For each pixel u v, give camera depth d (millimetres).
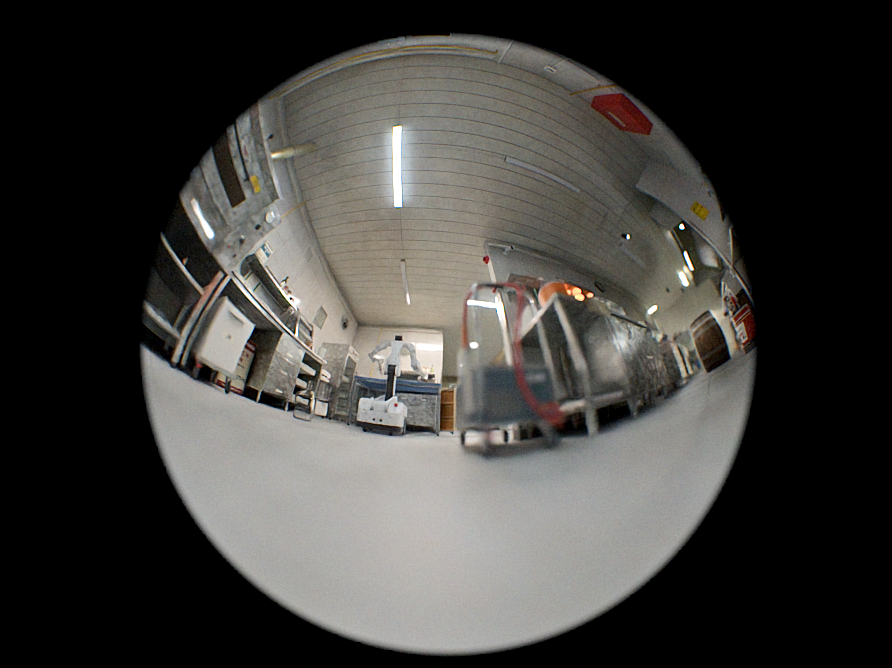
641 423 389
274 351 1136
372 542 75
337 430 1031
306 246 1942
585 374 667
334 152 947
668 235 722
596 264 2453
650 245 1485
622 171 704
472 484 277
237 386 752
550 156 1044
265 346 1134
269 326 1208
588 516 80
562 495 153
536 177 1388
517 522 117
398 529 107
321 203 1598
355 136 835
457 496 216
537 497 172
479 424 596
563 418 1209
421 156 1275
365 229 2215
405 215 2082
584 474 199
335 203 1677
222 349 456
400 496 200
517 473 320
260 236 571
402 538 92
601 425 860
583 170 1036
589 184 1186
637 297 2875
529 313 1315
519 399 668
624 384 705
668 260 1455
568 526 79
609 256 2179
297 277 1937
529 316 1316
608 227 1672
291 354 1399
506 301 1790
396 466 394
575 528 71
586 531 58
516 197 1736
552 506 132
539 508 137
